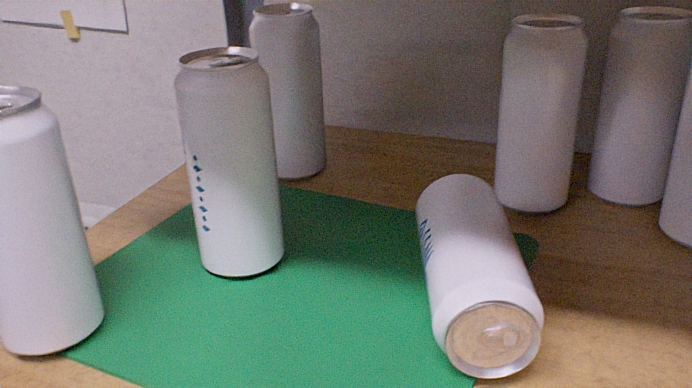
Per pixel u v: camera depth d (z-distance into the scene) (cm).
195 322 46.5
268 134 47.4
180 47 85.5
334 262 52.8
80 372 43.0
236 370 42.0
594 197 62.1
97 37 89.6
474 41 71.3
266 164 47.8
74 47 91.8
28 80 97.6
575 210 60.0
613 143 57.8
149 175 97.1
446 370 41.3
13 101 40.0
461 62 72.8
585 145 71.8
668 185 53.7
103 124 96.0
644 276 50.4
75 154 100.7
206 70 43.7
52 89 96.7
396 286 49.6
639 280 50.0
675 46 52.9
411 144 75.1
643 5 64.0
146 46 87.3
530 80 53.7
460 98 74.6
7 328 42.4
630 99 55.5
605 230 56.7
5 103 39.2
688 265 51.6
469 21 70.6
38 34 93.2
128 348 44.3
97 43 90.1
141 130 93.9
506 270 39.4
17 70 97.6
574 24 54.3
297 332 45.1
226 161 46.0
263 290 49.7
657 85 54.3
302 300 48.4
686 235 52.8
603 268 51.6
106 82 92.4
